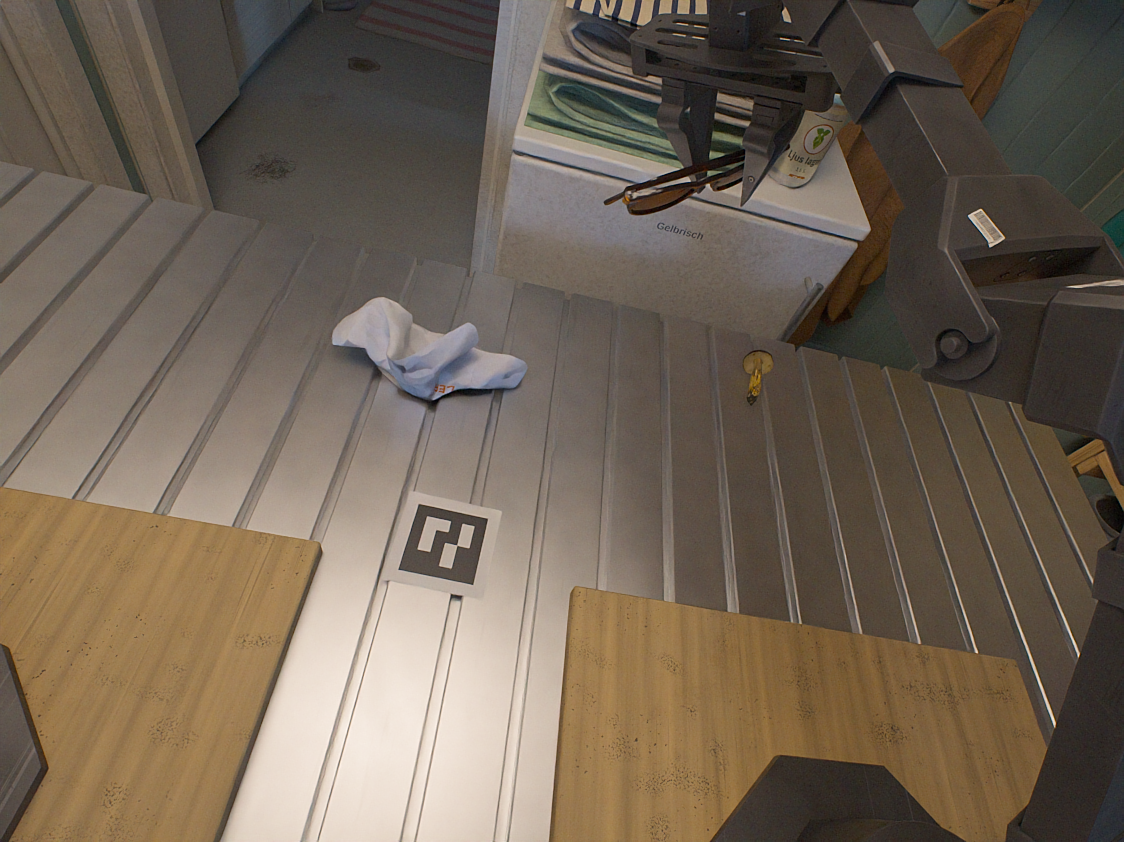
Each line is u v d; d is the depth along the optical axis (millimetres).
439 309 643
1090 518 678
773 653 479
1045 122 1180
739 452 619
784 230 806
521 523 517
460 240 1904
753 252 838
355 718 405
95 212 616
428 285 660
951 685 497
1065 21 1042
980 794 450
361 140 2100
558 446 573
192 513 461
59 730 352
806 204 795
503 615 468
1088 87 1122
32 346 512
